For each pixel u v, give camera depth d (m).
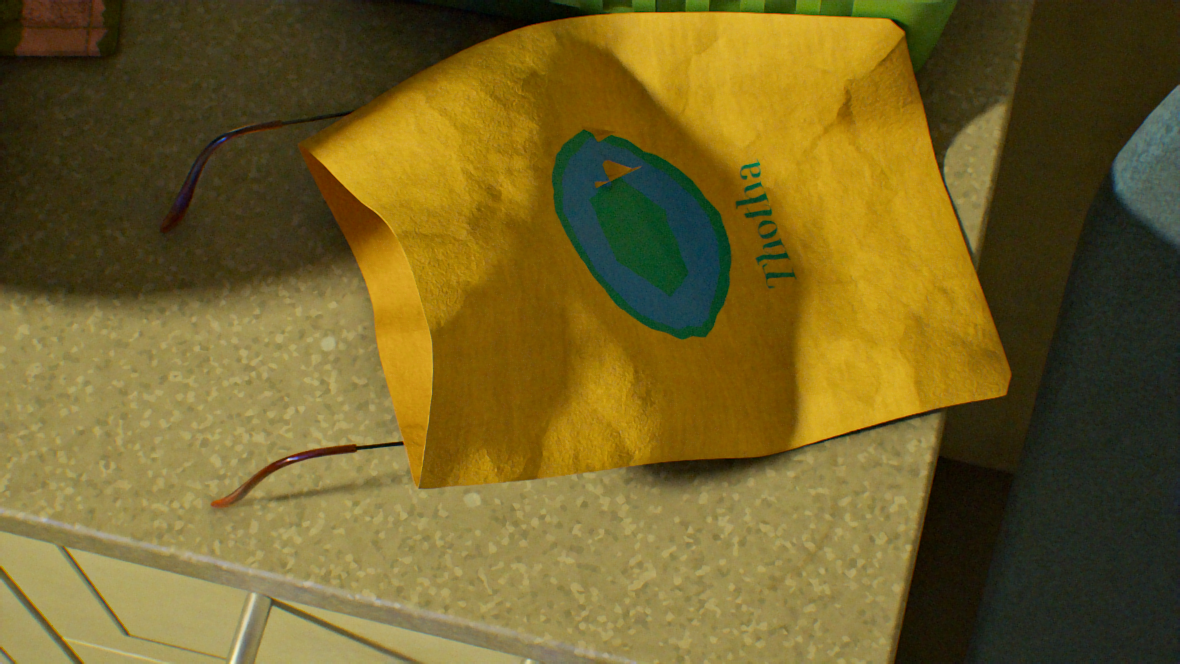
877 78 0.781
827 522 0.761
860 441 0.771
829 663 0.744
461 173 0.743
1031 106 1.151
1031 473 1.011
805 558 0.757
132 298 0.795
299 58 0.828
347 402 0.780
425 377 0.756
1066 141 1.174
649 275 0.763
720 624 0.749
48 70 0.828
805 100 0.792
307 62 0.827
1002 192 1.240
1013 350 1.420
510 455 0.723
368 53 0.828
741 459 0.769
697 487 0.766
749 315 0.785
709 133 0.801
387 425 0.776
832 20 0.767
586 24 0.794
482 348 0.716
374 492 0.768
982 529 1.591
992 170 0.806
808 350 0.778
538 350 0.729
